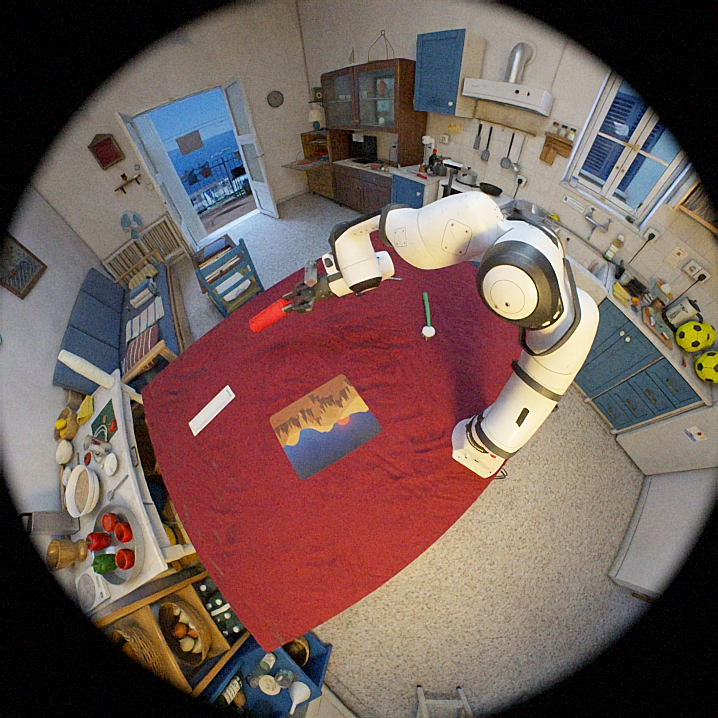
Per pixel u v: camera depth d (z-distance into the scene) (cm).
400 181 169.9
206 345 96.8
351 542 58.2
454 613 81.9
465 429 66.0
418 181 155.1
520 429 35.9
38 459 44.0
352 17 87.5
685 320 64.5
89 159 96.2
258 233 277.8
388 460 71.3
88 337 105.2
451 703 42.3
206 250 195.9
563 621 63.1
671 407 71.5
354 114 155.7
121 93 77.1
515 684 46.6
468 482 65.6
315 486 67.7
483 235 25.7
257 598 46.1
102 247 165.1
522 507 112.8
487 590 87.2
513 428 36.5
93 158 98.6
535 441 134.3
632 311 82.0
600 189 89.7
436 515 61.2
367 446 73.9
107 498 51.4
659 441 82.0
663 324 71.9
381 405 80.7
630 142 55.0
